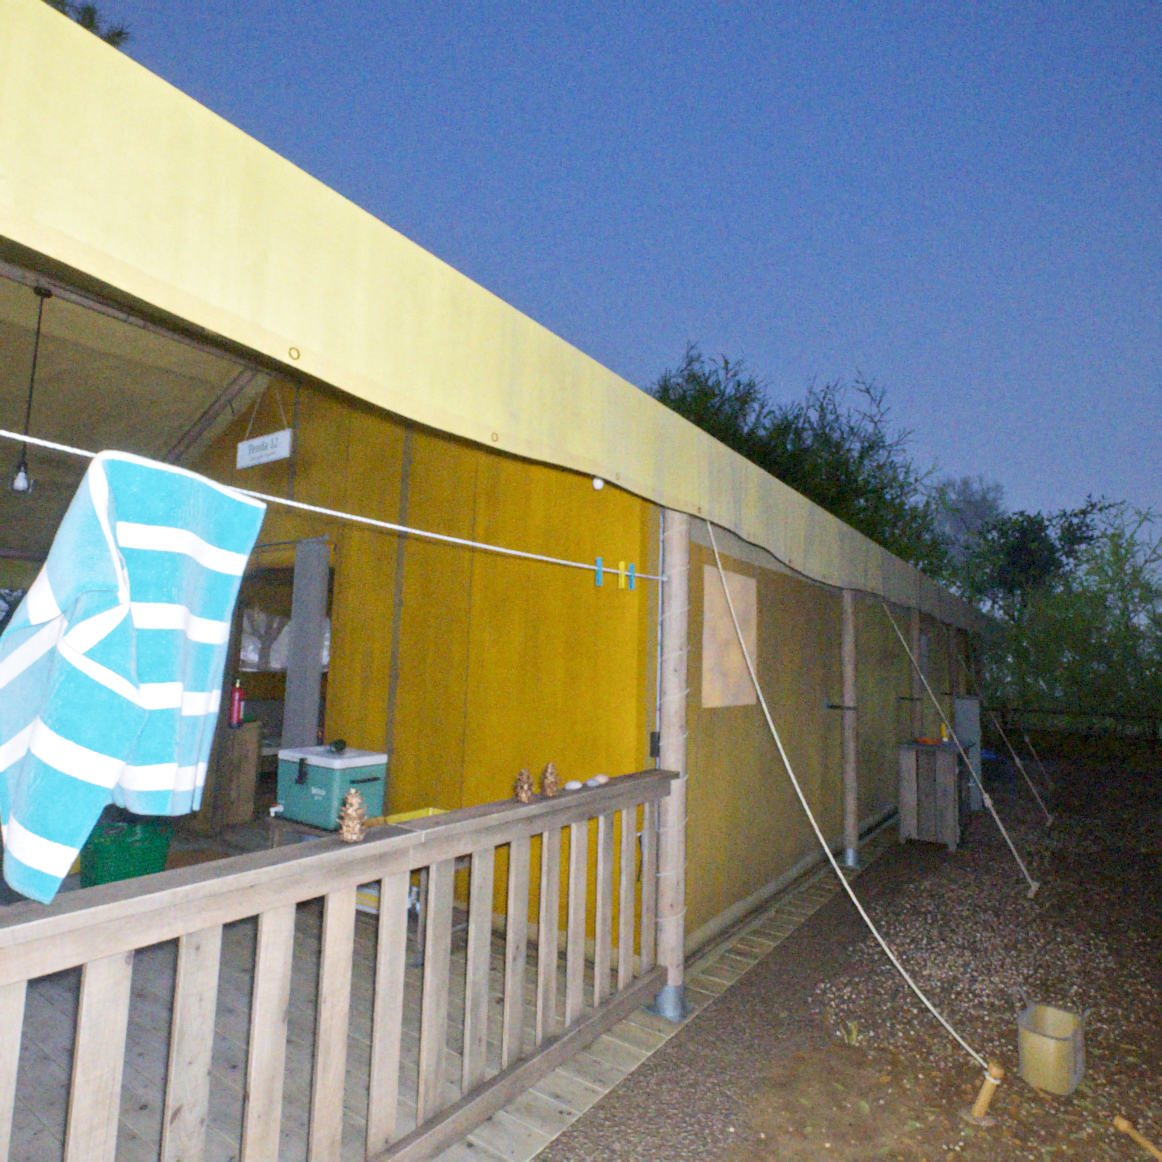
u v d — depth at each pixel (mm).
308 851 1492
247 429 5335
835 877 4581
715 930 3480
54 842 1094
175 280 993
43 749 1107
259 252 1095
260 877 1360
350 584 4427
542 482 3603
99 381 4958
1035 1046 2324
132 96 950
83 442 5437
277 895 1429
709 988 2949
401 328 1329
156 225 973
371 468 4423
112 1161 1210
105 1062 1207
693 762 3372
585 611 3369
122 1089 2154
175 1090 1296
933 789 5417
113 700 1160
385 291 1297
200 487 1341
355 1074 2275
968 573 32353
